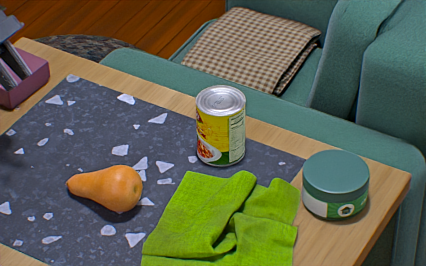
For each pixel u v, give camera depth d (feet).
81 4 11.156
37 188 5.505
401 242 6.544
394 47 6.273
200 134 5.537
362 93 6.501
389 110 6.442
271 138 5.772
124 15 10.994
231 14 8.221
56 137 5.803
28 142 5.776
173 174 5.565
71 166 5.626
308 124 6.571
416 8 6.549
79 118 5.920
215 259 5.105
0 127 5.881
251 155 5.665
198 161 5.637
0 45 5.261
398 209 6.343
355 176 5.262
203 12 11.011
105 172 5.288
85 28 10.832
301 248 5.163
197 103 5.477
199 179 5.527
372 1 6.374
